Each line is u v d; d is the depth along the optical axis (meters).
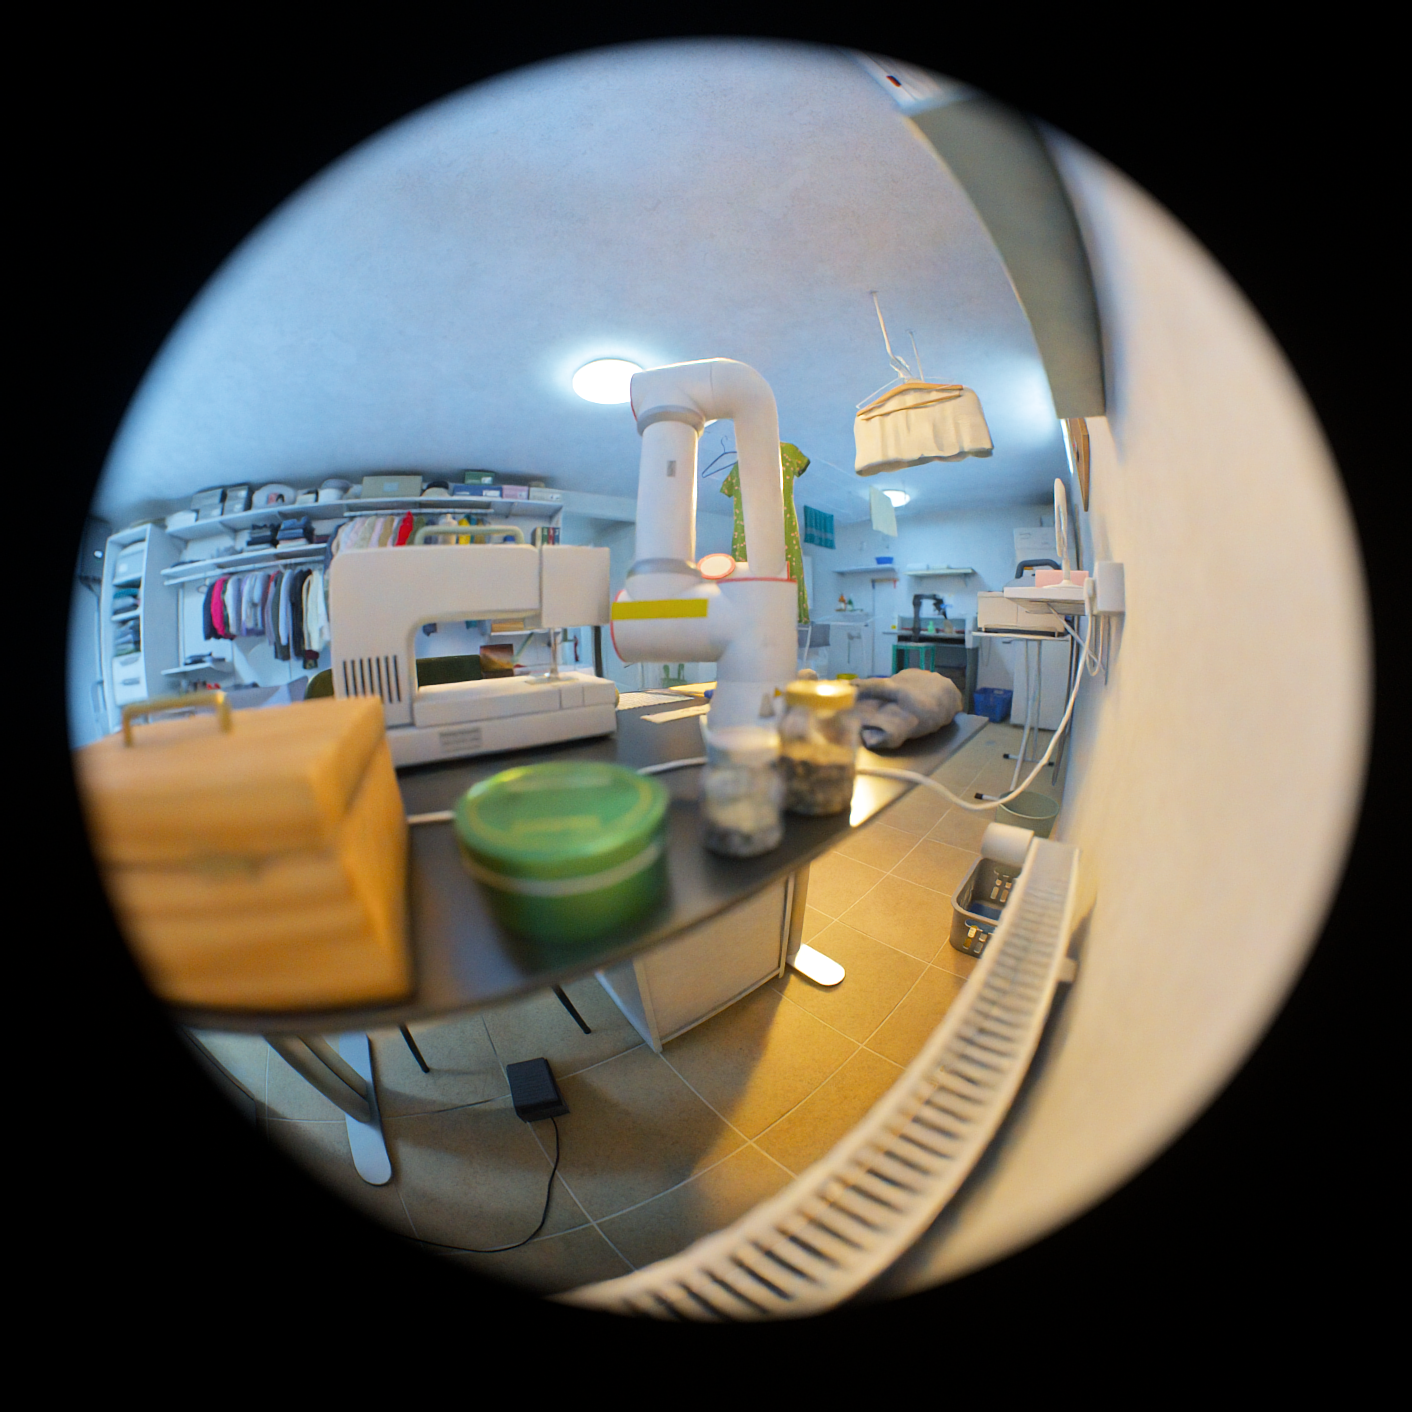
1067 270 0.092
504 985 0.132
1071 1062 0.081
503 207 0.408
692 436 0.551
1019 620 1.186
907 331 1.113
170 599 0.809
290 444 1.094
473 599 0.438
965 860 1.222
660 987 0.570
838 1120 0.376
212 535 1.102
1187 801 0.097
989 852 0.382
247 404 0.563
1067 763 1.953
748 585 0.501
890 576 4.434
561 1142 0.305
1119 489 0.292
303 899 0.078
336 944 0.084
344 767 0.125
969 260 0.599
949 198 0.358
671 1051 0.578
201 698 0.085
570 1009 0.591
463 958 0.142
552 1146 0.291
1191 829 0.083
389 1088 0.271
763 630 0.507
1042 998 0.134
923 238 0.571
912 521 4.084
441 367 1.142
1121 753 0.306
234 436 0.672
